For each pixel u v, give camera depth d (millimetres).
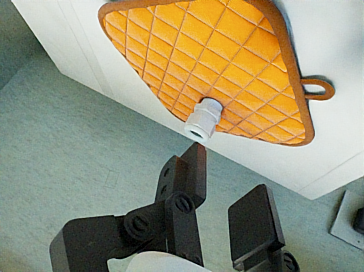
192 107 338
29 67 655
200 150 151
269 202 158
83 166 559
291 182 398
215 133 391
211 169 547
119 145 573
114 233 101
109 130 587
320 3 166
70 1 302
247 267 147
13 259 500
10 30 589
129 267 85
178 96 331
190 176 139
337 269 474
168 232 110
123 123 592
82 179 550
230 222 175
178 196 125
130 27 260
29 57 663
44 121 601
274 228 145
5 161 570
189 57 255
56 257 92
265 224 149
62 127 594
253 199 168
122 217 109
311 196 403
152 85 341
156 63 292
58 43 410
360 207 498
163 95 349
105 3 260
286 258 139
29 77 645
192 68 267
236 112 296
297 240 493
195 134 301
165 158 559
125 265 489
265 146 348
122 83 412
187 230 112
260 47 202
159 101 398
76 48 393
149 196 532
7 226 521
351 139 254
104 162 561
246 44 206
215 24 204
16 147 580
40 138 586
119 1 246
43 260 497
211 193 530
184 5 205
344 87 209
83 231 95
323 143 281
